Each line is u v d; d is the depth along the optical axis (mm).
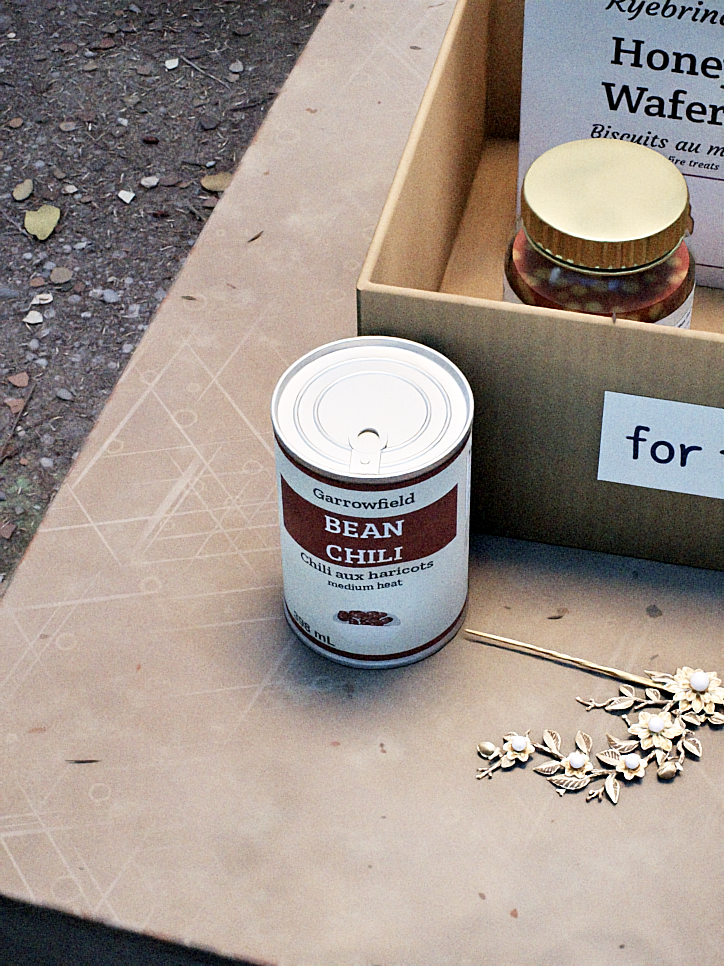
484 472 893
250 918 793
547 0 924
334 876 805
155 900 799
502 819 821
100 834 820
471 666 872
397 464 799
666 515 886
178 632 888
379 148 1104
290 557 852
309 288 1031
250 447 959
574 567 907
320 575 840
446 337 843
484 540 919
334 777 836
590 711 855
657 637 880
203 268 1042
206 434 965
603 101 955
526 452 879
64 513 934
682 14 912
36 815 826
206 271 1041
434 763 840
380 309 840
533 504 900
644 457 864
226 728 854
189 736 851
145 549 919
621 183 876
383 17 1185
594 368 836
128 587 905
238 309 1022
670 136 960
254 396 981
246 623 890
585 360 835
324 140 1109
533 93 962
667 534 894
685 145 962
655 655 874
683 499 877
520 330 831
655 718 838
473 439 880
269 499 937
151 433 967
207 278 1037
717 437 847
